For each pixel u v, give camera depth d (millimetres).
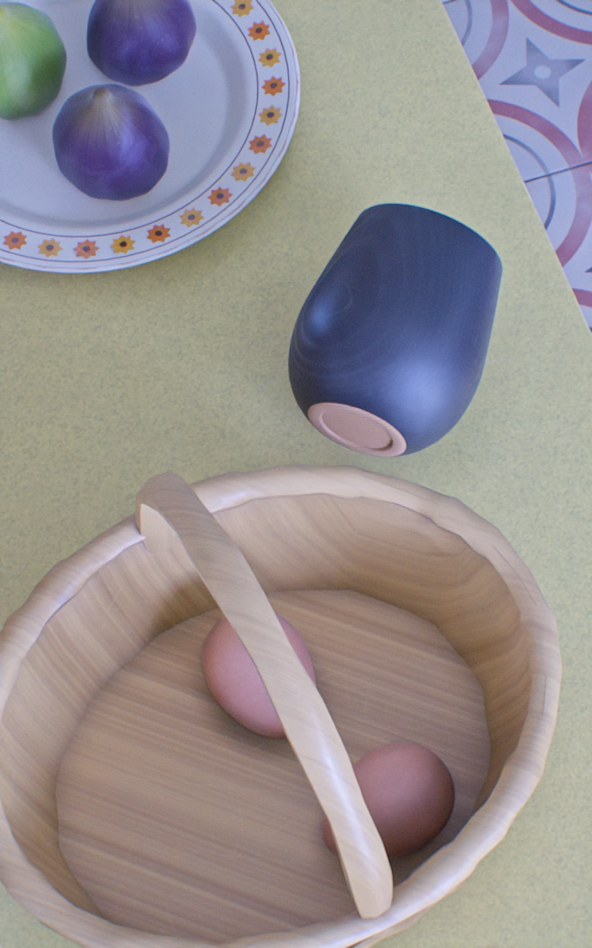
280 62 1132
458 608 992
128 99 1083
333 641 1011
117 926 891
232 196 1099
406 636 1011
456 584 987
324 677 1004
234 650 969
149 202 1113
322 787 831
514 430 1058
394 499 964
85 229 1099
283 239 1109
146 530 957
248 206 1118
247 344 1085
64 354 1088
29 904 895
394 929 911
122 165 1085
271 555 1006
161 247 1089
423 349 993
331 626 1014
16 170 1126
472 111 1135
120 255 1088
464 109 1136
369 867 853
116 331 1092
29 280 1106
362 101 1141
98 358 1086
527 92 2058
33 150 1131
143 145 1085
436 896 888
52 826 976
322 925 885
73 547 1044
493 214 1108
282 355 1081
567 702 1000
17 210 1112
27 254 1092
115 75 1130
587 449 1052
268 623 830
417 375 992
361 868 851
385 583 1010
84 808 984
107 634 994
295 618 1017
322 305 1008
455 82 1143
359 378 992
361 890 862
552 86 2059
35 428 1072
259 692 964
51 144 1132
